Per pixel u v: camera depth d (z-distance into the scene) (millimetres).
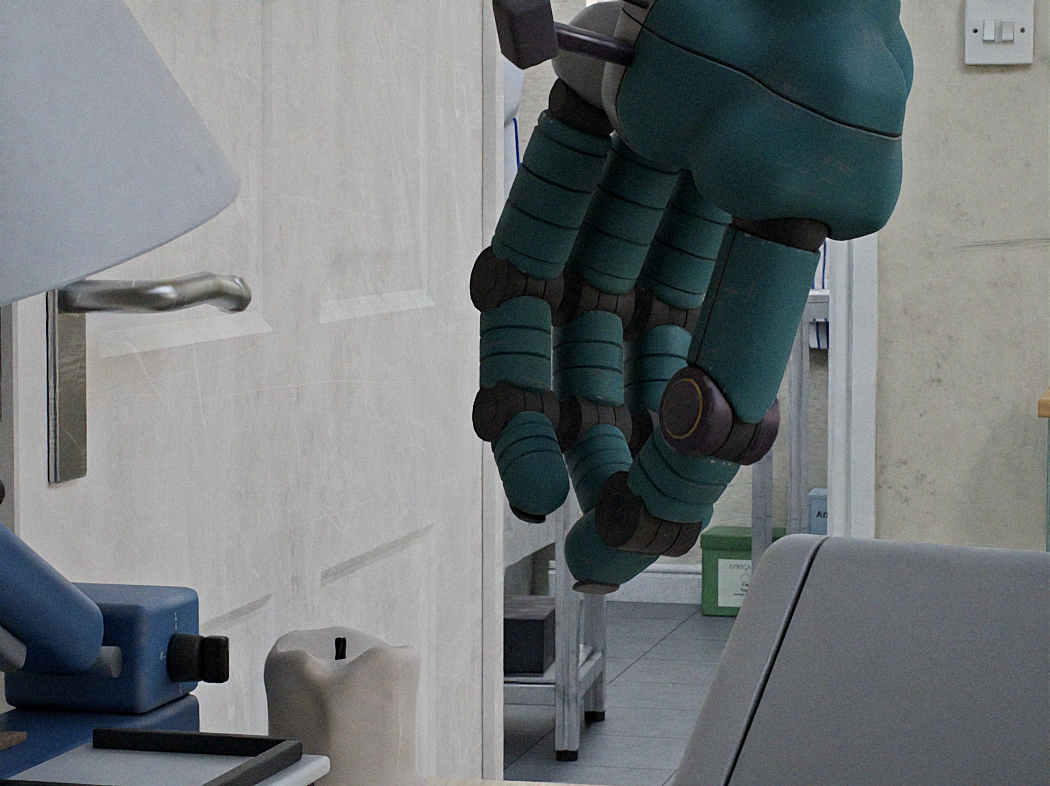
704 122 1123
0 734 1253
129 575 1637
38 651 1264
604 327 1225
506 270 1203
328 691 1306
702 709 1729
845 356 3875
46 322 1515
